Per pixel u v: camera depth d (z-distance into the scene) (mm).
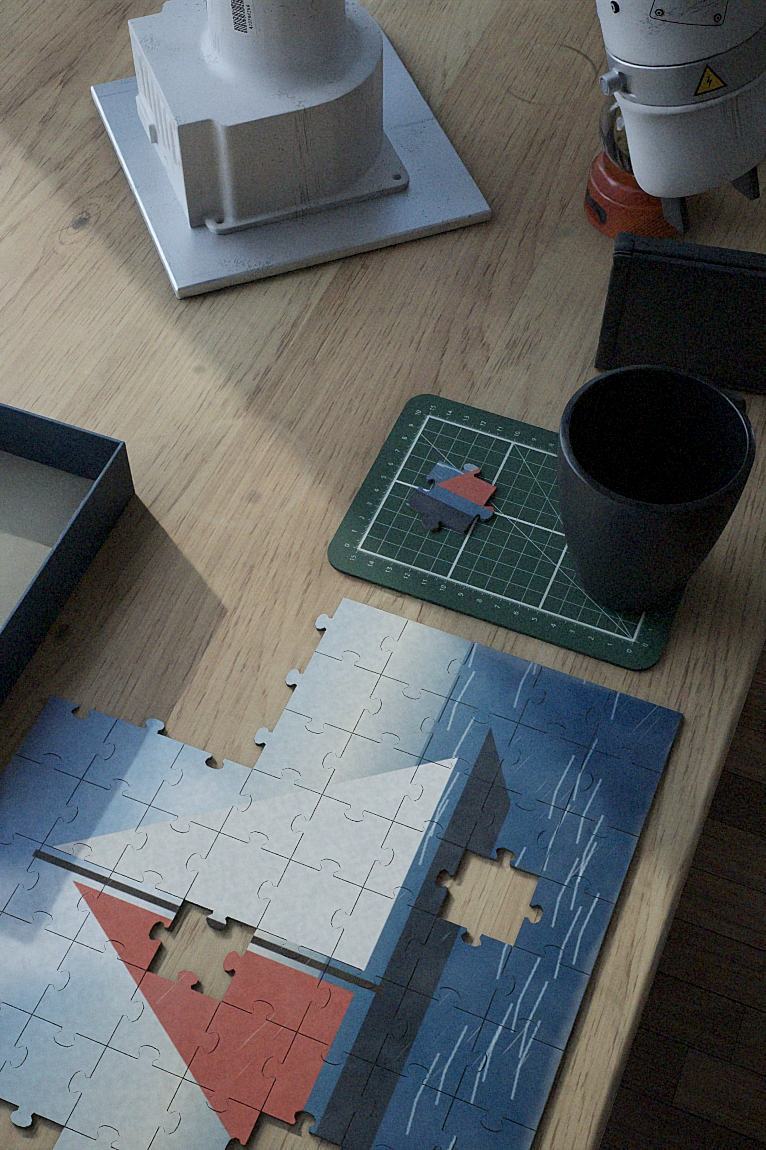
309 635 803
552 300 944
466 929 710
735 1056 1432
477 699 779
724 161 773
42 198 992
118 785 750
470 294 946
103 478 810
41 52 1076
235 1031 682
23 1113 662
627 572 757
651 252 841
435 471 860
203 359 914
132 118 1023
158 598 816
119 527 843
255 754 763
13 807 743
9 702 779
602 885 722
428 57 1077
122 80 1045
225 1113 662
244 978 696
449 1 1113
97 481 807
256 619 809
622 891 723
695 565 765
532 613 809
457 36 1090
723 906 1516
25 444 856
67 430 831
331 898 718
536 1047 679
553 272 957
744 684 789
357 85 926
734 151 772
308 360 914
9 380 903
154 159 1000
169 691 784
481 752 762
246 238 959
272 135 920
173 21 959
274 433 882
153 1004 689
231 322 931
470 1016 686
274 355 916
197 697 782
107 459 838
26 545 833
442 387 903
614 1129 1394
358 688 783
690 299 852
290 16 889
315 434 881
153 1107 663
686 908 1514
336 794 748
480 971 698
